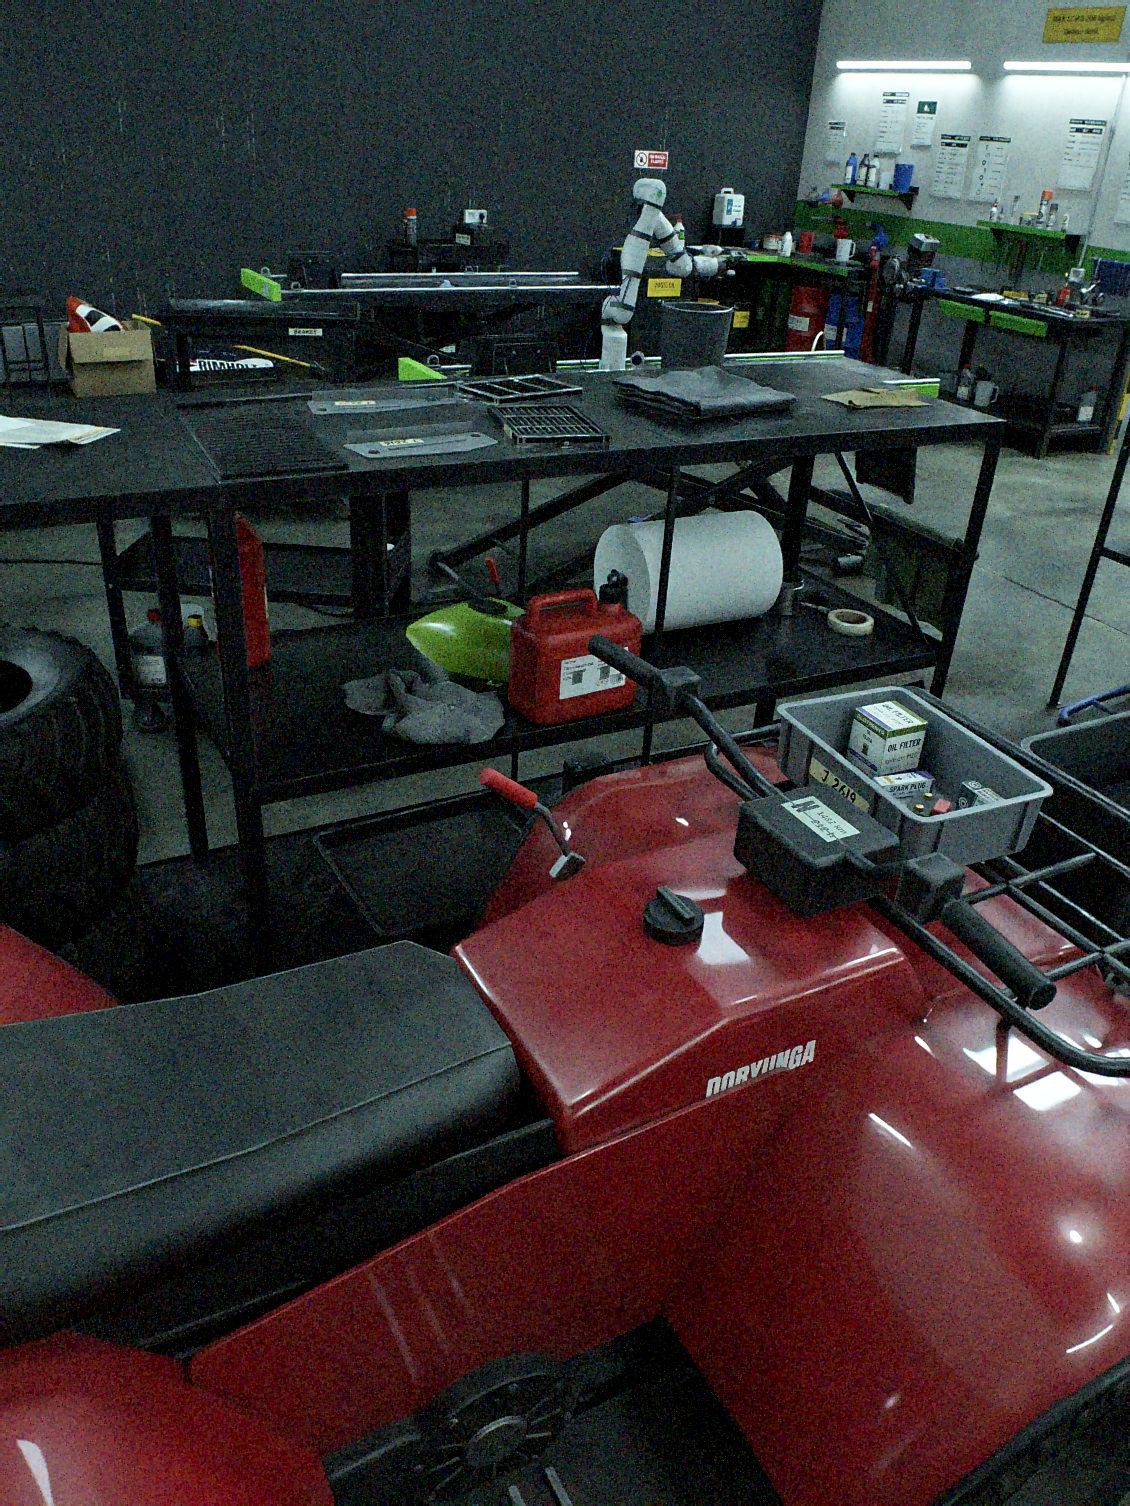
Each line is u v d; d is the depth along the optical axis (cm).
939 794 166.9
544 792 302.8
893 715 168.8
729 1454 167.8
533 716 222.0
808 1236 126.8
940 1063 132.7
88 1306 94.5
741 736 179.9
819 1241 125.7
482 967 134.8
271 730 215.9
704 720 145.6
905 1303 116.7
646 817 176.0
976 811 144.5
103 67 689.5
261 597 232.6
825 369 278.6
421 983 122.3
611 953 131.6
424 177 811.8
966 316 751.8
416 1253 112.4
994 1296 111.4
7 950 143.3
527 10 790.4
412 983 122.3
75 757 189.0
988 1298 111.7
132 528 510.8
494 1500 133.3
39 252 719.8
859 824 136.9
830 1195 126.9
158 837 300.5
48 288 731.9
